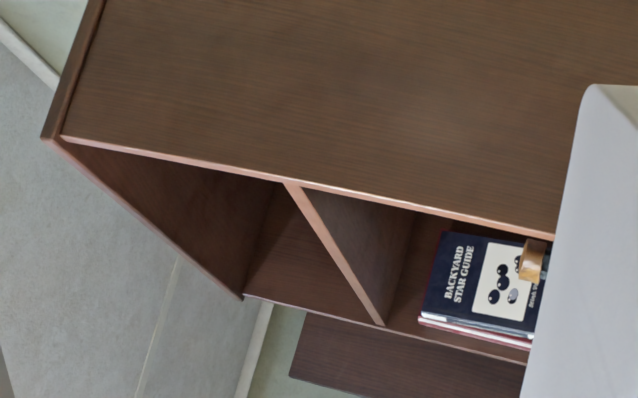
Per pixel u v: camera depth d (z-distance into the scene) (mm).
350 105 880
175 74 940
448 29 866
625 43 814
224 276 1528
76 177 1774
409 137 858
